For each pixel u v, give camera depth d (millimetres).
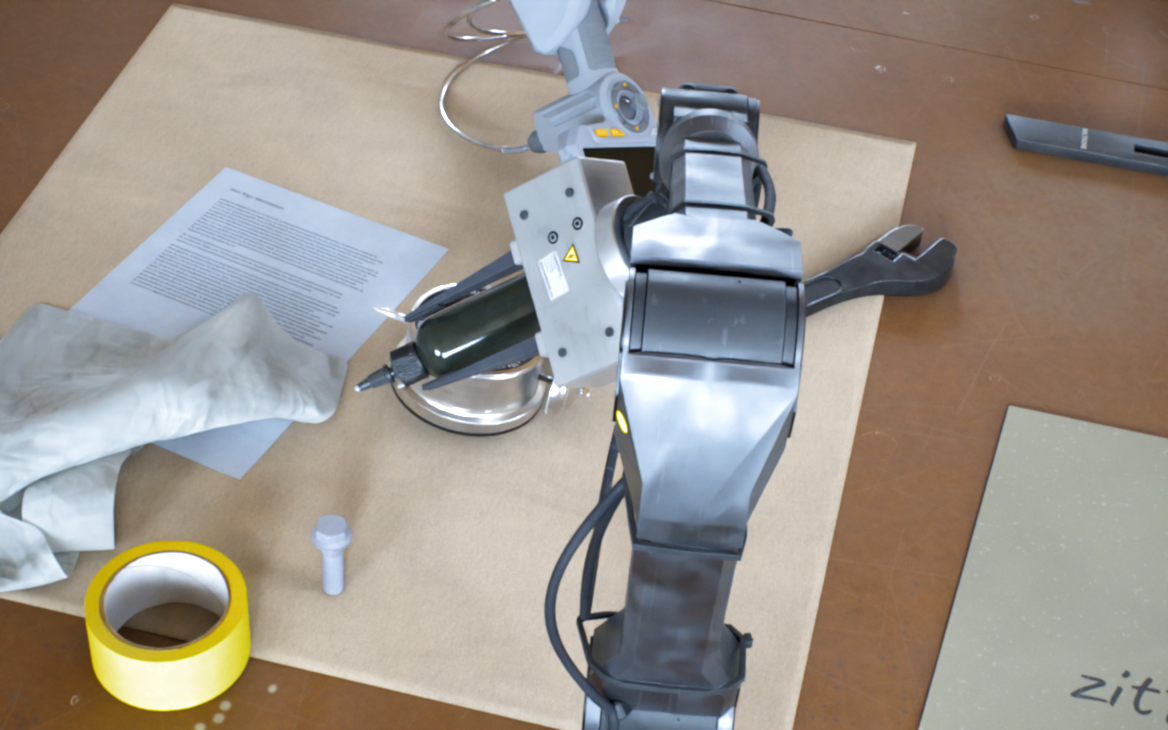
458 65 1836
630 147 1604
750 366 934
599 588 1385
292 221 1659
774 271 964
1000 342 1597
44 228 1636
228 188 1686
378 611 1360
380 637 1343
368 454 1467
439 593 1374
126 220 1649
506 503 1439
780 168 1748
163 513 1414
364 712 1299
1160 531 1451
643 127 1618
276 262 1620
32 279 1589
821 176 1743
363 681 1315
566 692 1318
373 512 1426
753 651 1351
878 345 1587
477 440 1484
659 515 964
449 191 1700
